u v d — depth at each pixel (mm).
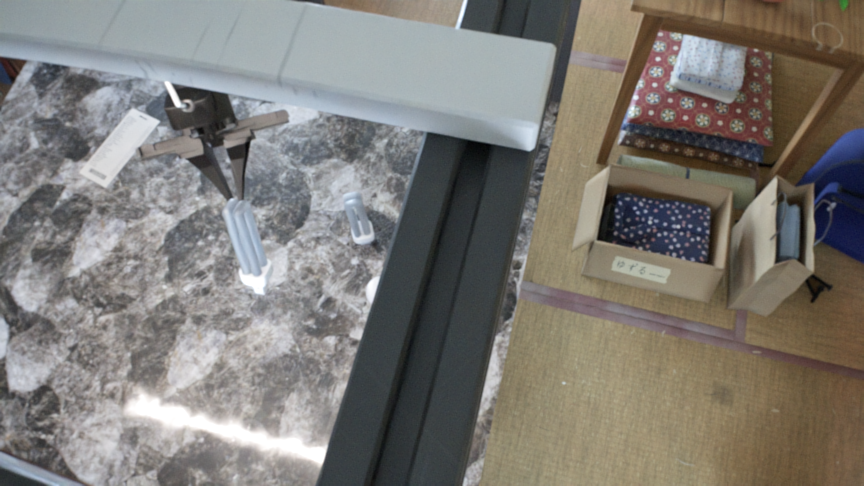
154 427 1015
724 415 1783
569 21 1052
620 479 1727
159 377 1047
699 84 1987
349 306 1084
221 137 761
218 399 1029
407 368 212
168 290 1109
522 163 232
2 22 250
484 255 218
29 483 192
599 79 2257
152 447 1002
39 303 1107
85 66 255
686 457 1743
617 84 2245
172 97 612
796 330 1870
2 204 1192
